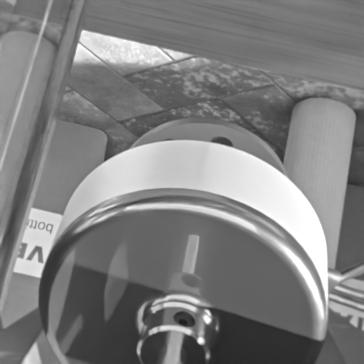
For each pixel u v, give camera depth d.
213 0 0.423
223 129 0.130
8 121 0.205
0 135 0.200
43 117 0.253
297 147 1.893
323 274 0.114
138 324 0.115
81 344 0.118
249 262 0.108
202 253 0.108
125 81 2.022
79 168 2.181
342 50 0.437
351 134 1.927
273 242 0.107
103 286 0.113
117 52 1.927
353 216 2.192
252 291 0.110
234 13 0.428
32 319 0.126
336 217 1.841
